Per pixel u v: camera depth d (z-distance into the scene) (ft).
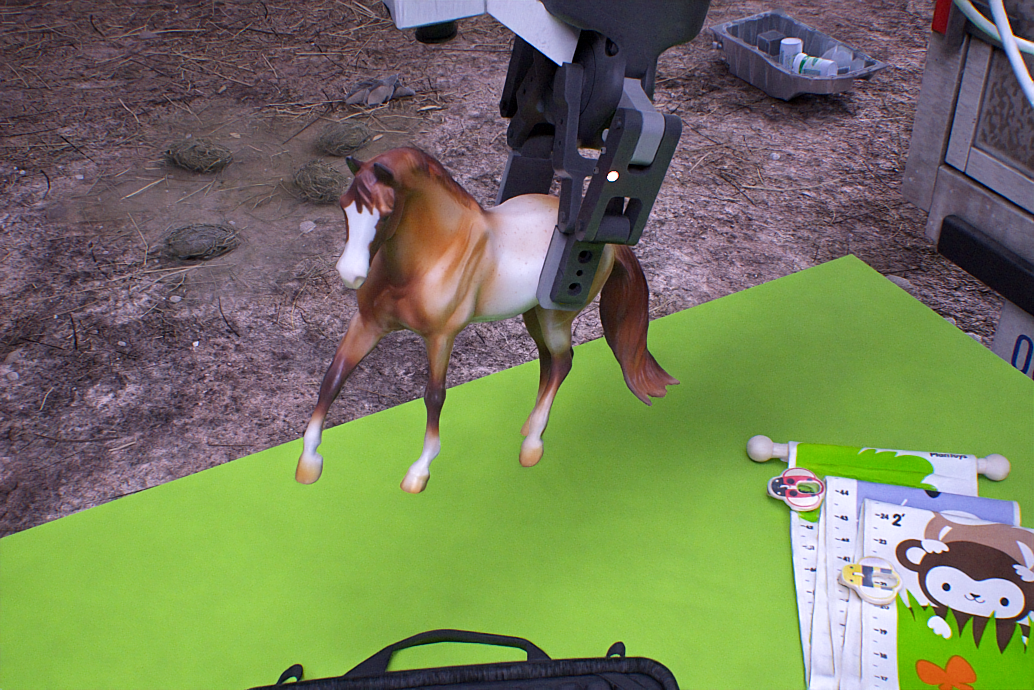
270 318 8.990
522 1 1.787
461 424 4.347
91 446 7.941
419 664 3.555
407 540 3.924
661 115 1.745
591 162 1.869
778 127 11.206
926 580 3.756
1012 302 7.024
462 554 3.879
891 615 3.634
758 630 3.651
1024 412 4.402
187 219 9.999
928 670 3.502
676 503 4.052
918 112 7.348
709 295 9.218
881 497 3.979
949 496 3.967
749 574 3.818
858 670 3.489
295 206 10.153
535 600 3.737
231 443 7.965
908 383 4.524
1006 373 4.569
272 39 12.610
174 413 8.188
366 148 10.890
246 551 3.887
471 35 12.692
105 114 11.373
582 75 1.851
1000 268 7.022
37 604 3.722
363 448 4.252
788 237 9.821
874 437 4.299
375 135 11.079
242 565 3.843
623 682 3.430
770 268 9.490
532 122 2.038
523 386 4.507
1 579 3.797
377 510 4.025
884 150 10.888
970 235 7.153
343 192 10.225
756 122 11.278
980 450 4.249
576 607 3.717
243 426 8.091
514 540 3.925
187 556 3.871
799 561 3.809
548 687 3.428
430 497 4.071
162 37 12.633
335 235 9.831
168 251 9.620
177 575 3.811
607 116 1.823
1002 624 3.620
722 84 11.858
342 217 10.035
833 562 3.802
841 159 10.766
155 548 3.896
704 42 12.574
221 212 10.081
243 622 3.671
